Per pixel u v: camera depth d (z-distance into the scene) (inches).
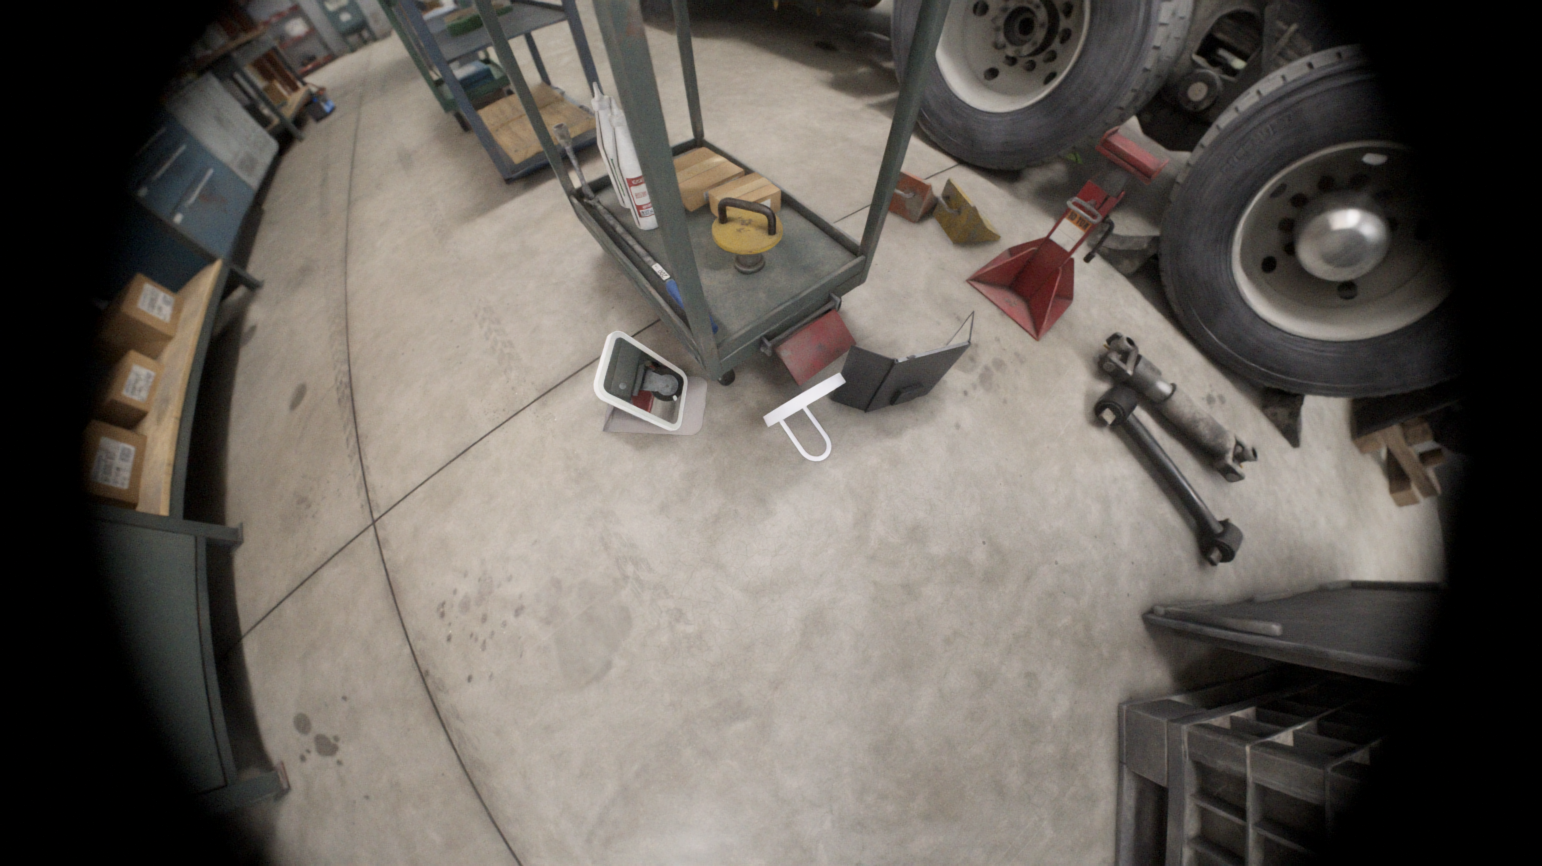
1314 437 33.16
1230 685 21.28
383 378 33.81
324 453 29.76
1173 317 40.52
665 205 13.56
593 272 39.98
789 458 31.14
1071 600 26.16
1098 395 34.57
